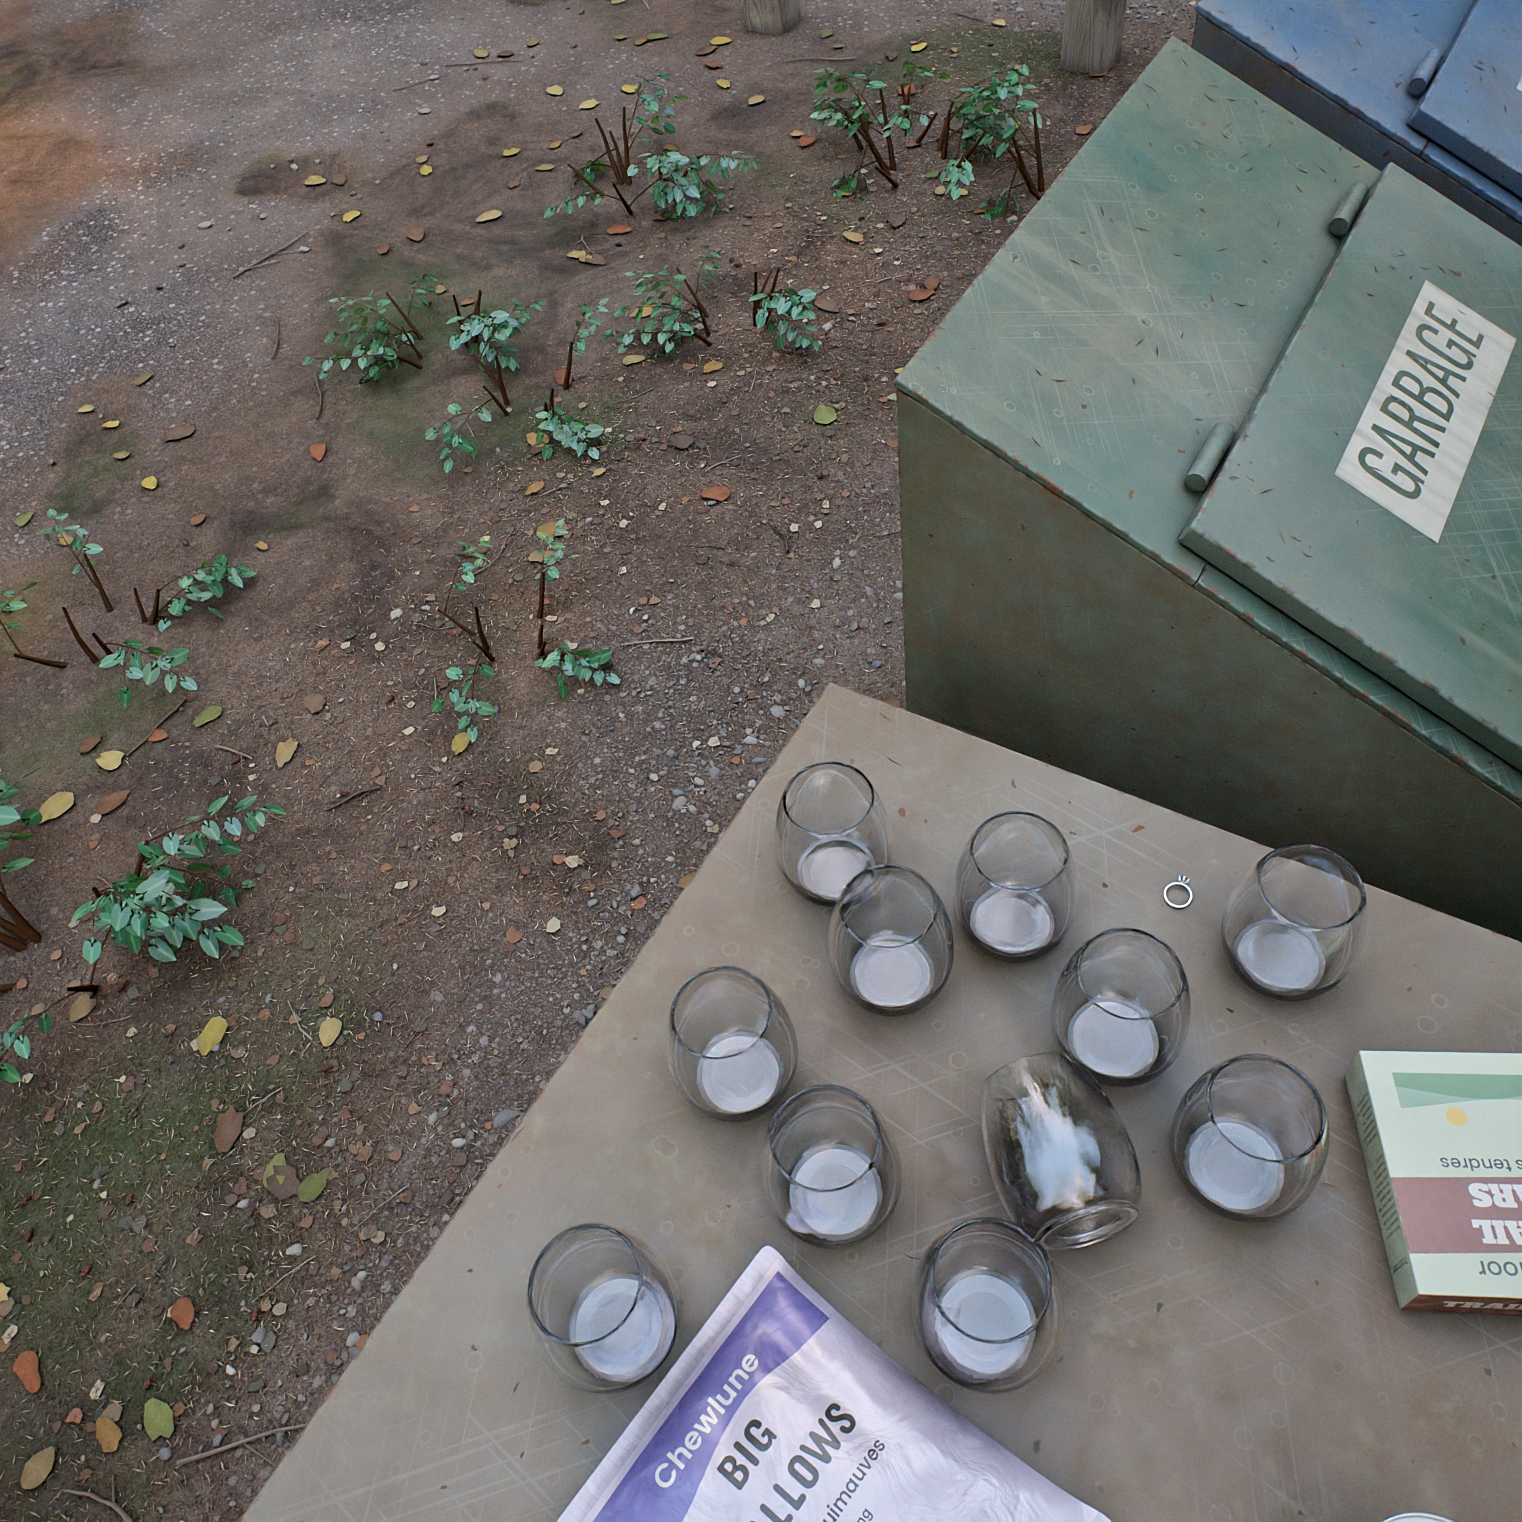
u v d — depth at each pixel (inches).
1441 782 38.54
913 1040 35.06
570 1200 33.30
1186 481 39.00
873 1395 28.06
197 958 83.93
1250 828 44.88
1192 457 40.03
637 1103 34.78
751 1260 31.85
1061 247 42.81
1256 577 37.53
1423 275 45.84
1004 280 41.36
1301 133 49.46
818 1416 27.78
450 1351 31.27
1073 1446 28.56
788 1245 31.98
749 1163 33.40
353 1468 29.87
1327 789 41.38
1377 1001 34.31
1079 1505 27.19
